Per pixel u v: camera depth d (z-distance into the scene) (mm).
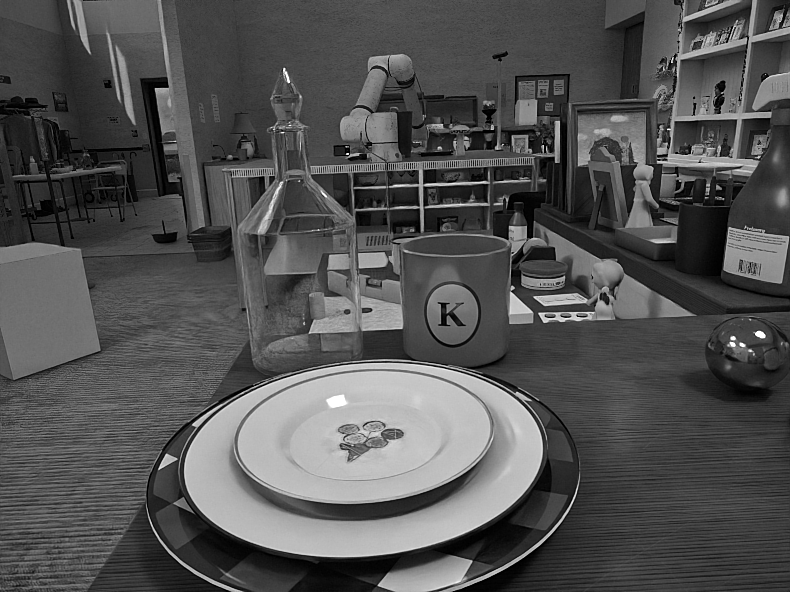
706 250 801
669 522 316
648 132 1296
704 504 330
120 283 4354
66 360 2808
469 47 7041
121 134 10624
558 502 301
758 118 3567
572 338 593
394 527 279
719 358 451
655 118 1287
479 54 7067
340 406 407
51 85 9692
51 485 1808
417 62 7074
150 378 2592
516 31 7004
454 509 290
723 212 781
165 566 298
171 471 344
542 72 7147
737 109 3908
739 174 3151
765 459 371
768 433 401
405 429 373
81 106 10466
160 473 341
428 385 414
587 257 1145
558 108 7265
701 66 4289
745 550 294
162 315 3517
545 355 552
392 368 462
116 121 10523
